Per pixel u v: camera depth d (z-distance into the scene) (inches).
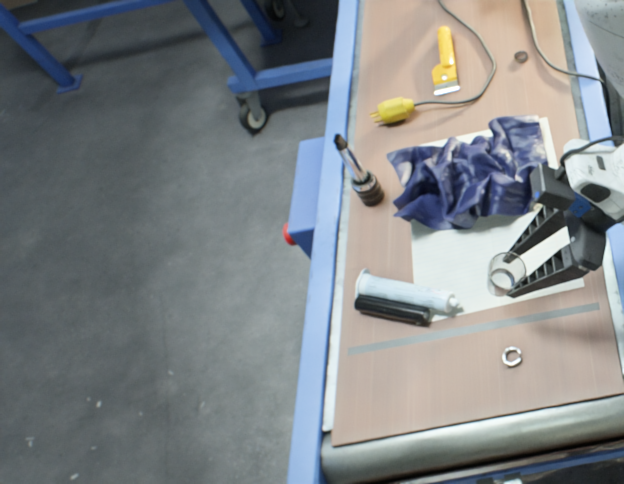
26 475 67.65
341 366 35.79
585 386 33.90
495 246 39.14
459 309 37.04
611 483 61.91
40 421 70.83
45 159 92.89
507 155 41.36
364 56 49.68
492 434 33.48
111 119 96.20
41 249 83.95
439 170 39.02
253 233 82.19
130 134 94.09
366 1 53.38
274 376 71.18
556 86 46.04
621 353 34.99
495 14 50.97
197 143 91.83
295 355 72.34
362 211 41.54
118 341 75.41
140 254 82.03
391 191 42.21
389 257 39.43
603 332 35.46
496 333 36.02
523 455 35.37
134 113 96.46
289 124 92.21
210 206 85.28
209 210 84.92
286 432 67.60
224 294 77.60
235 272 79.19
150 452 67.77
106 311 77.82
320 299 38.07
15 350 76.03
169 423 69.33
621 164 29.00
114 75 101.67
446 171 39.31
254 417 68.82
